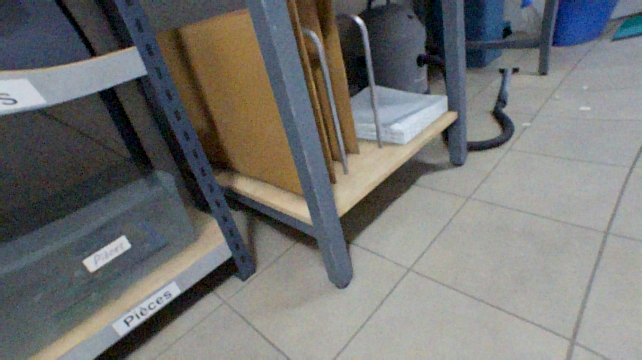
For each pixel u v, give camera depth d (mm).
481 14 1723
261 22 459
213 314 736
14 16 495
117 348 707
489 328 573
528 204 823
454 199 904
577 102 1249
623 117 1083
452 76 905
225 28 611
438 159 1104
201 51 714
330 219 630
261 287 776
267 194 773
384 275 728
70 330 604
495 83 1609
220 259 744
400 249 785
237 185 846
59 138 871
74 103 878
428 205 906
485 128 1223
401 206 927
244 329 684
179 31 737
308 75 629
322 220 618
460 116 948
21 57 499
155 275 689
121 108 946
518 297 611
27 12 501
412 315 630
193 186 1110
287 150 677
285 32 472
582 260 648
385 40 1270
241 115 734
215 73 720
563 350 518
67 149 888
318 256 824
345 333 628
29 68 504
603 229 703
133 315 627
